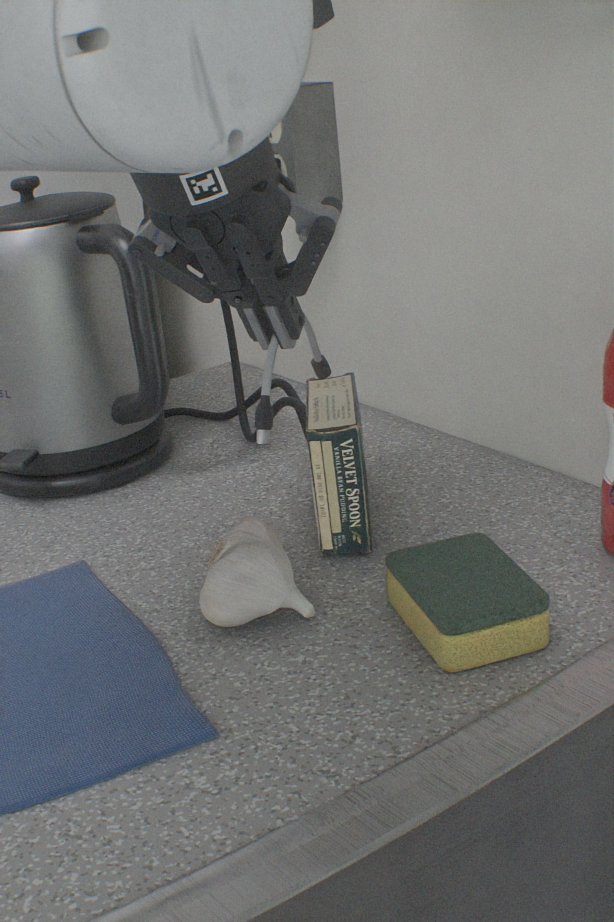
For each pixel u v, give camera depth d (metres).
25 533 0.826
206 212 0.619
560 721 0.555
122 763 0.556
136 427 0.892
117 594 0.728
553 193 0.767
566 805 0.564
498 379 0.871
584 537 0.741
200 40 0.317
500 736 0.550
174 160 0.325
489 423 0.895
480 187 0.823
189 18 0.312
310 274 0.636
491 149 0.801
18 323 0.835
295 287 0.645
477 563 0.657
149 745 0.570
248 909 0.453
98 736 0.581
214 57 0.322
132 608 0.710
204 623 0.685
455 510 0.798
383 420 0.973
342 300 1.002
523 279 0.817
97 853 0.496
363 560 0.743
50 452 0.866
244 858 0.481
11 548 0.804
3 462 0.839
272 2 0.333
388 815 0.503
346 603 0.693
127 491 0.881
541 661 0.612
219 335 1.191
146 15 0.301
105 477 0.880
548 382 0.828
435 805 0.507
